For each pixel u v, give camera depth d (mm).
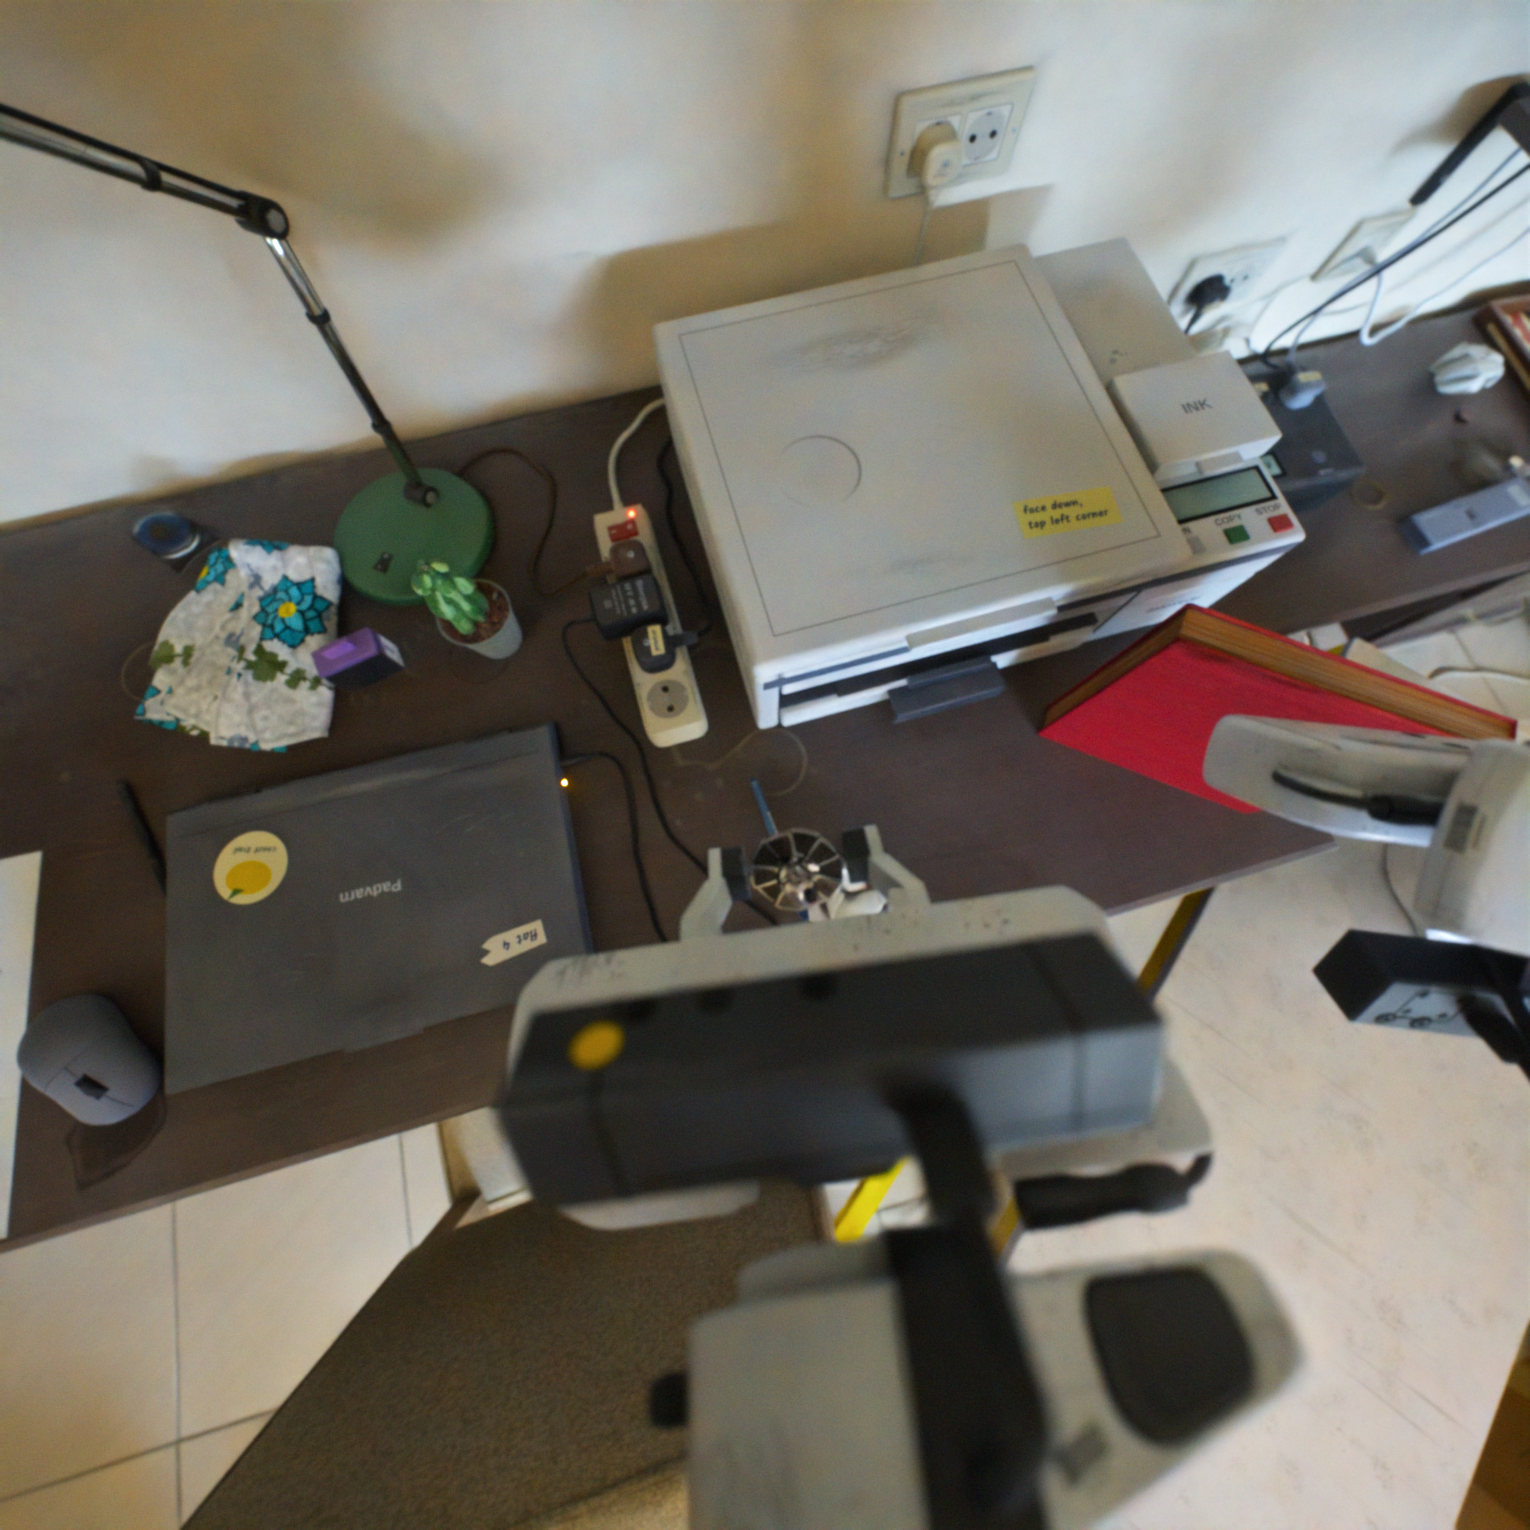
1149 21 509
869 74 491
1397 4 548
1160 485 489
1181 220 695
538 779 540
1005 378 493
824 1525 107
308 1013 489
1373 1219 568
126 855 548
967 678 543
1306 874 653
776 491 465
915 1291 125
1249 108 598
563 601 614
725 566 450
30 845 551
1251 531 477
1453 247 854
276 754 573
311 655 550
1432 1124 589
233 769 569
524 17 411
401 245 513
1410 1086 598
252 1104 494
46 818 558
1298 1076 601
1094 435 477
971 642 491
